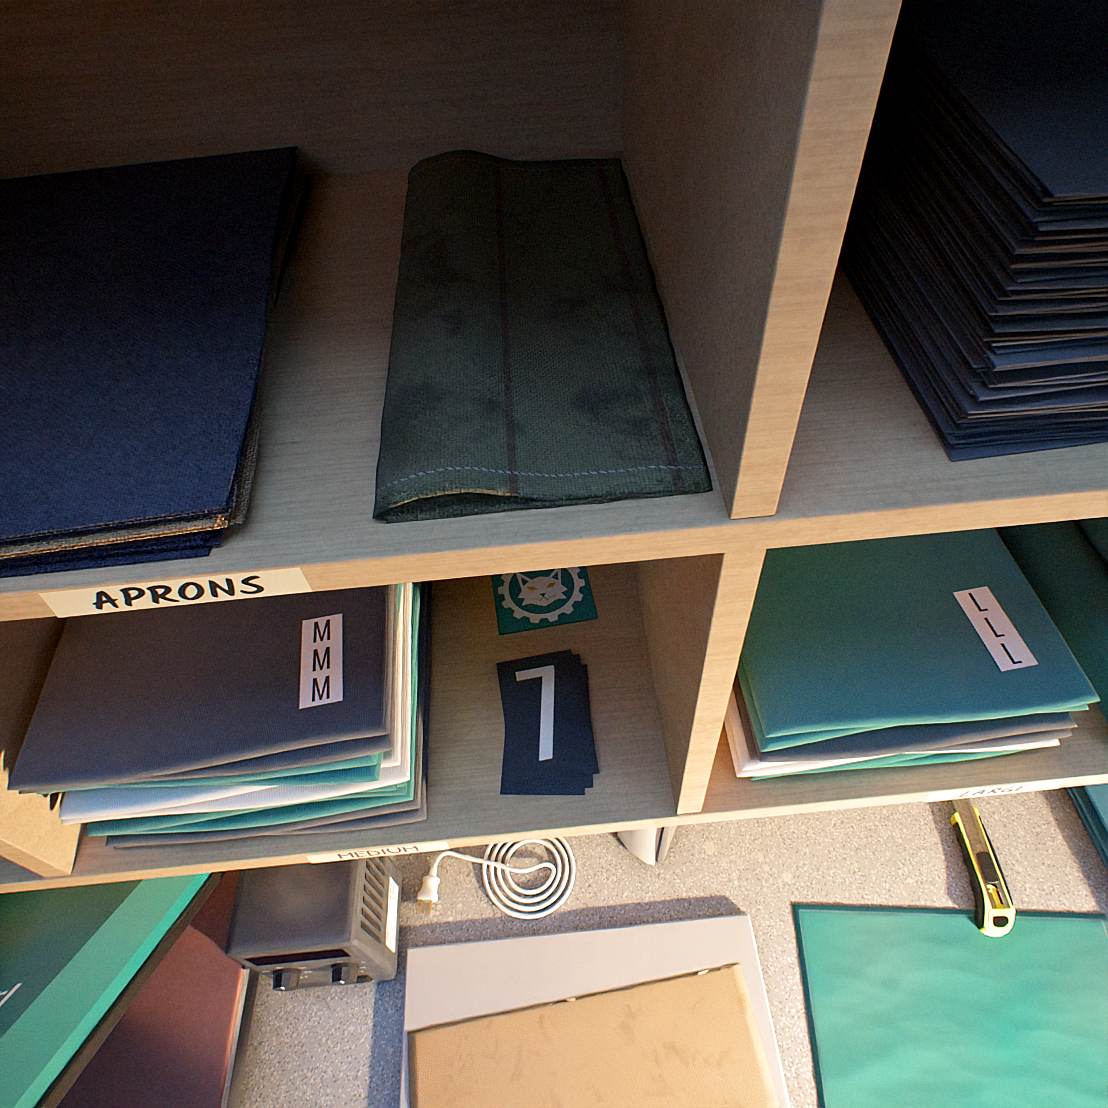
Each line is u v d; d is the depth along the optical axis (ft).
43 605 0.952
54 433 1.004
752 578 1.043
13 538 0.898
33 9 1.332
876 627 1.718
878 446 1.010
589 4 1.392
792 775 1.798
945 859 3.208
